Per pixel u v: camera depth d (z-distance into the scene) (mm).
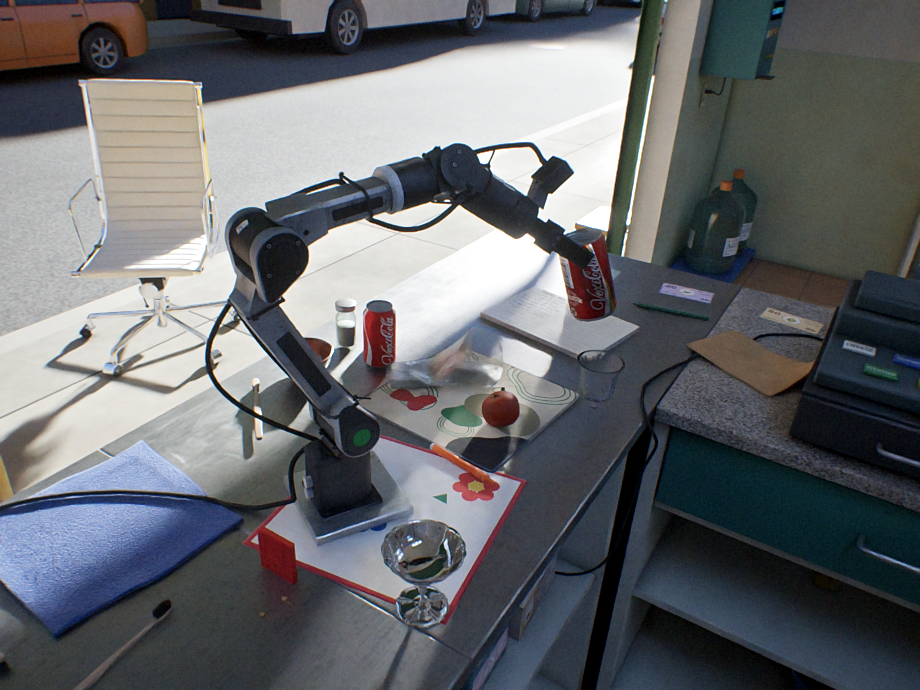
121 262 2922
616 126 7655
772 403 1344
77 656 815
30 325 3349
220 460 1125
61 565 923
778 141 4194
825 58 3913
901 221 4025
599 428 1248
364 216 848
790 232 4354
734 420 1289
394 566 854
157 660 815
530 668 1315
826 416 1186
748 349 1506
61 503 1019
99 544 956
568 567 1532
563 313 1602
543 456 1172
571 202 5328
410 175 862
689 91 3499
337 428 935
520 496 1085
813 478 1230
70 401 2838
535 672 1315
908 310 1272
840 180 4104
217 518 1008
